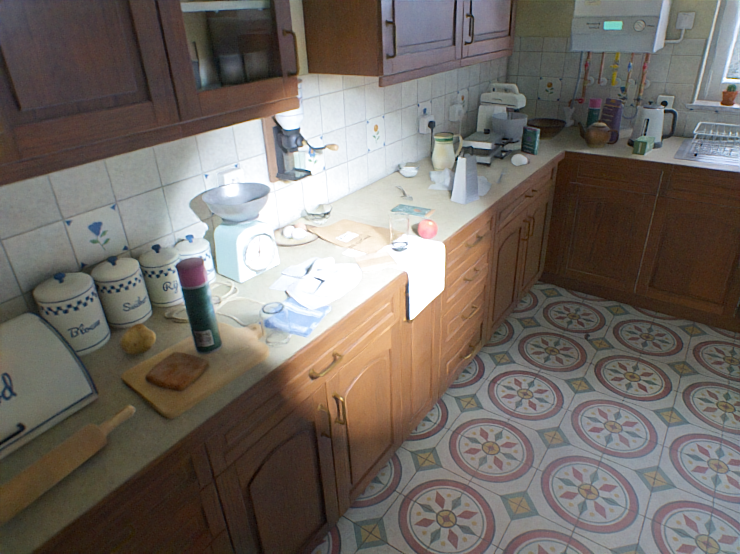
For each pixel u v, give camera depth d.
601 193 2.832
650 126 2.753
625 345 2.724
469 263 2.130
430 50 1.939
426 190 2.314
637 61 2.971
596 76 3.129
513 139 2.865
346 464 1.695
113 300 1.350
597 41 2.754
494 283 2.464
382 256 1.713
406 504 1.912
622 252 2.900
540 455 2.093
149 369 1.201
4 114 0.864
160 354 1.253
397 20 1.724
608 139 2.819
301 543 1.562
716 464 2.014
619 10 2.640
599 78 3.028
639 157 2.660
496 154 2.633
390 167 2.528
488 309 2.492
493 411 2.328
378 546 1.767
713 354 2.626
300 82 1.697
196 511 1.154
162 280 1.446
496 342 2.793
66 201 1.303
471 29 2.171
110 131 1.021
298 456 1.430
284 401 1.327
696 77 2.838
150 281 1.447
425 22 1.867
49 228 1.285
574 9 2.761
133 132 1.061
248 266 1.571
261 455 1.285
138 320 1.403
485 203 2.141
